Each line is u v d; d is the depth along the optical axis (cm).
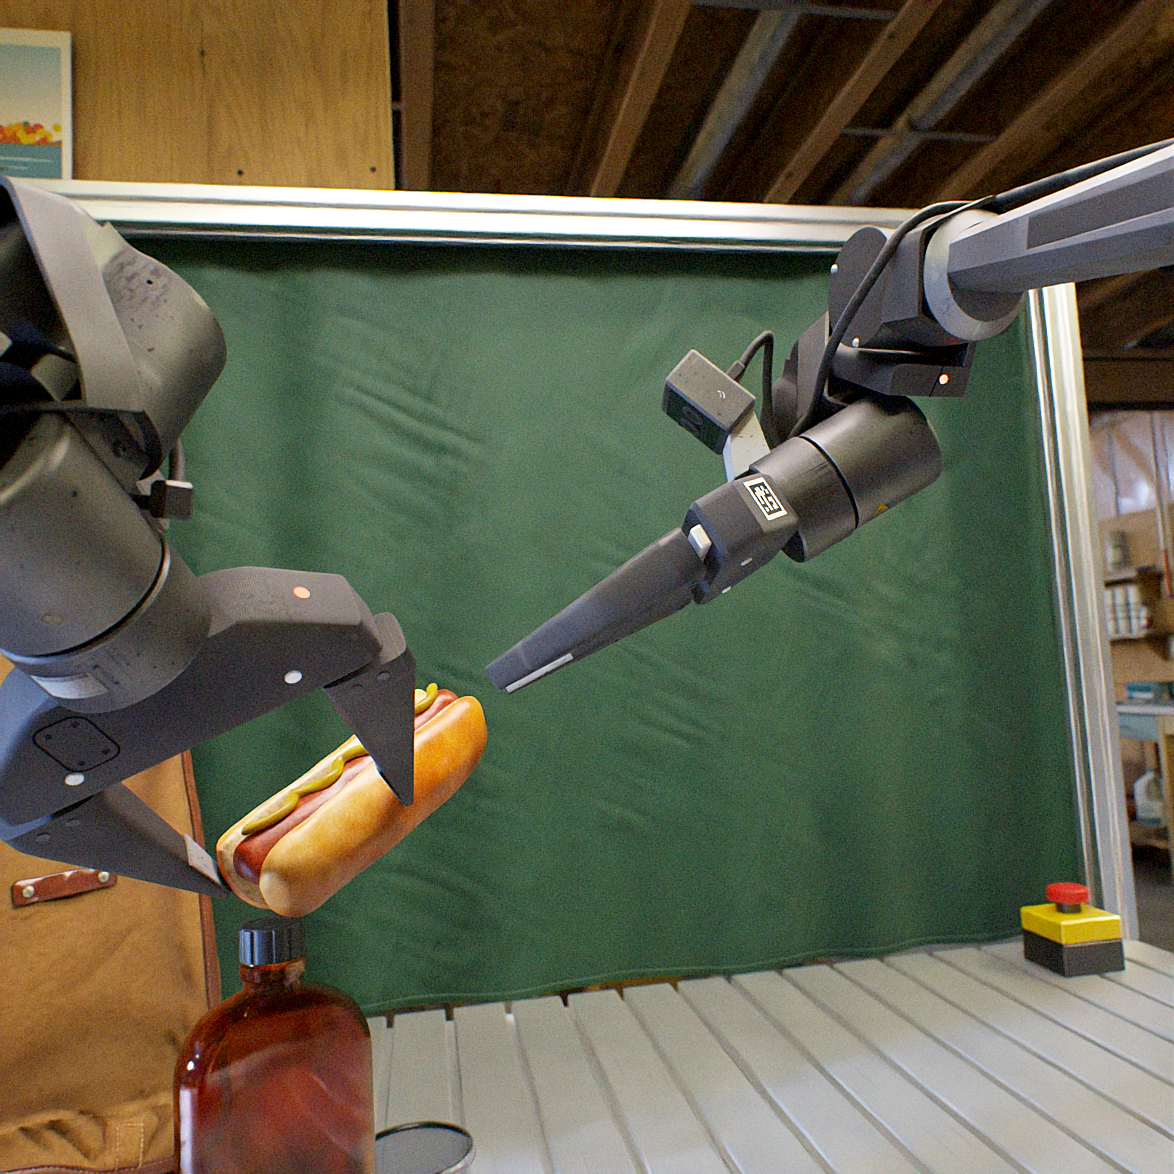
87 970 63.0
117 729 32.1
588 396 106.2
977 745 109.7
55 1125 61.3
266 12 111.7
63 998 61.9
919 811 109.1
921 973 98.5
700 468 107.0
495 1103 74.0
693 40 229.0
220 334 30.9
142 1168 63.4
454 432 102.9
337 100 112.3
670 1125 68.8
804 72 237.6
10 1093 59.9
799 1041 82.8
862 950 105.1
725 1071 77.5
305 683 34.5
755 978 99.9
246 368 100.3
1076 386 110.7
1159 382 414.5
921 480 47.3
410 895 98.5
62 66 105.0
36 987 60.9
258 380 100.6
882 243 43.6
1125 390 411.0
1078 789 108.9
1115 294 401.3
